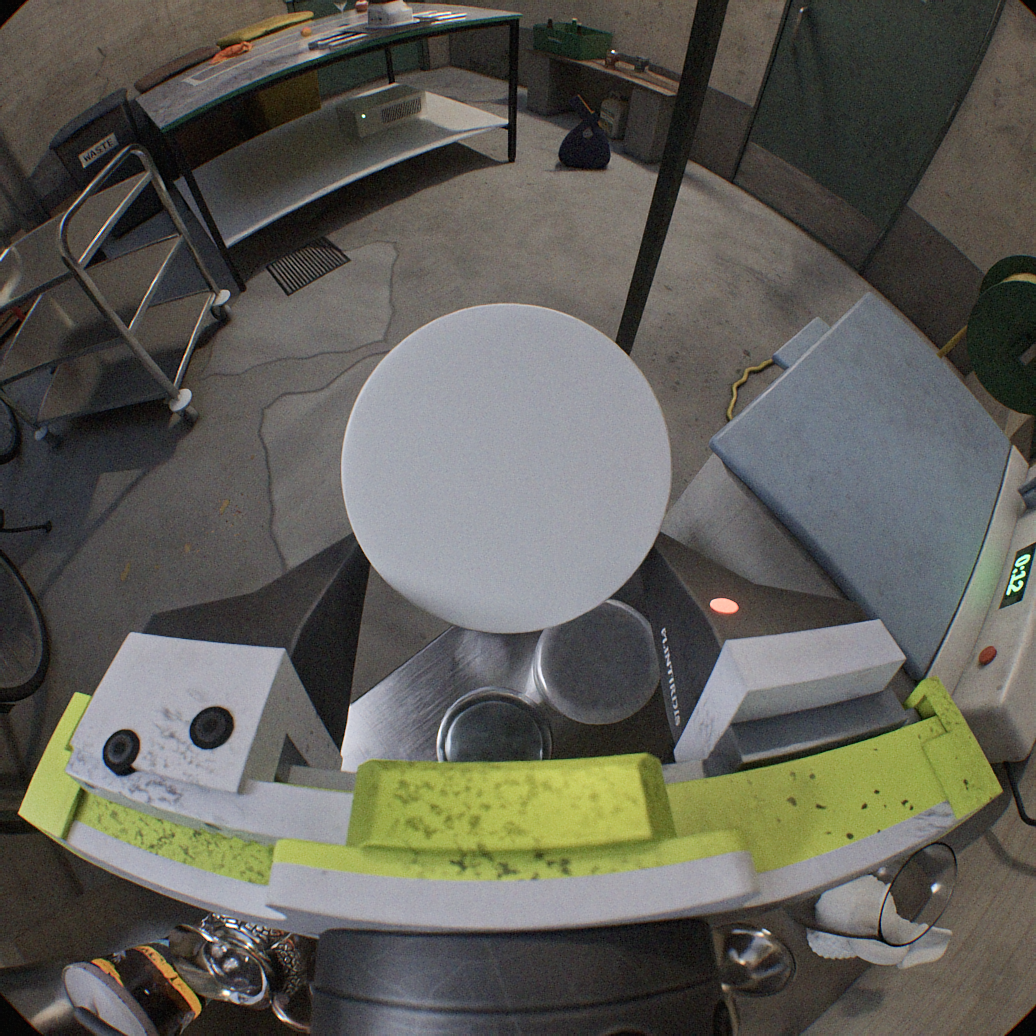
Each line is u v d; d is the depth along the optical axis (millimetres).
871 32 901
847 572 408
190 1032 179
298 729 75
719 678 79
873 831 53
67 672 1042
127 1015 97
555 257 1738
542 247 1762
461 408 107
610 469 111
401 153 1719
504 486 110
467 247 1752
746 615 85
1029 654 290
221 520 1273
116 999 102
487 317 104
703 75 586
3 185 1008
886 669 70
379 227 1815
